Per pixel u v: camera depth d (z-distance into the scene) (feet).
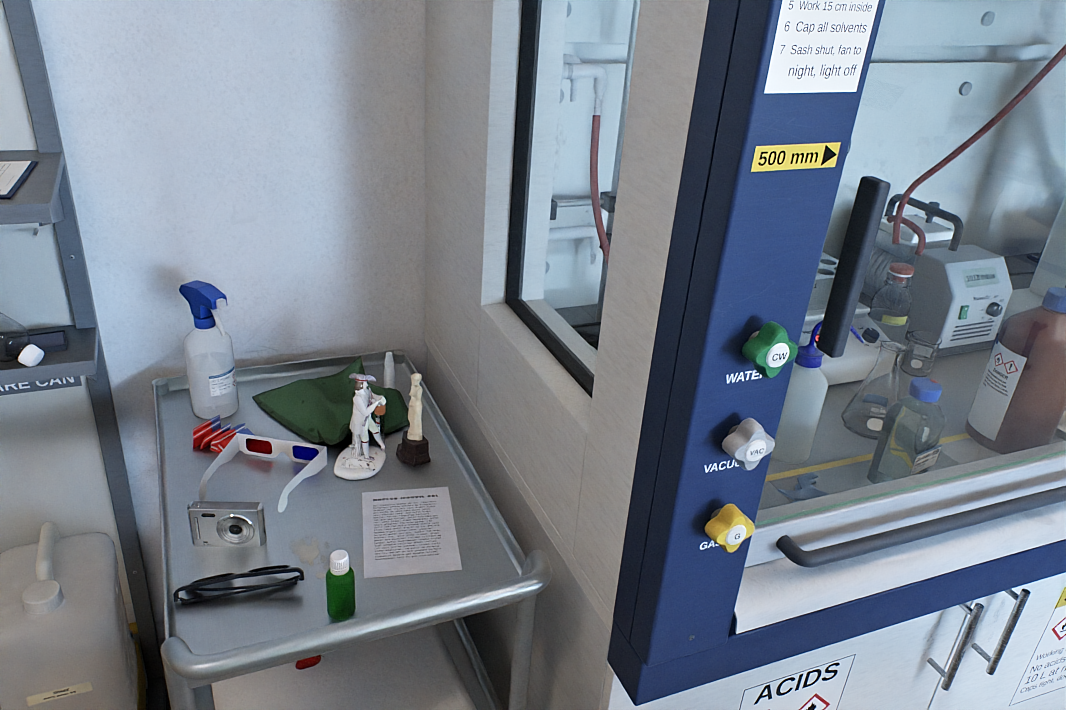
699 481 2.692
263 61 4.283
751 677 3.734
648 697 3.181
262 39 4.235
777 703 3.920
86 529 5.040
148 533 5.272
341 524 3.784
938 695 4.538
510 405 4.029
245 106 4.347
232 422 4.455
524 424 3.884
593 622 3.434
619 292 2.863
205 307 4.238
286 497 3.842
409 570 3.550
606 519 3.192
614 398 2.999
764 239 2.327
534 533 3.945
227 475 4.050
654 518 2.841
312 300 4.974
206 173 4.424
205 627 3.216
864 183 2.552
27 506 4.833
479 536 3.770
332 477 4.086
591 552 3.362
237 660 2.708
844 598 3.296
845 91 2.199
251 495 3.928
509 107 3.828
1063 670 4.995
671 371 2.614
